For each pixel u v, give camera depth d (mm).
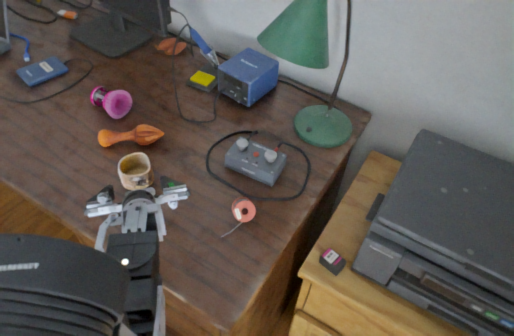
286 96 1121
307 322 1031
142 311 475
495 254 740
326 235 961
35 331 218
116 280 262
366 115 1085
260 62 1077
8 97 1050
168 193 723
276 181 910
